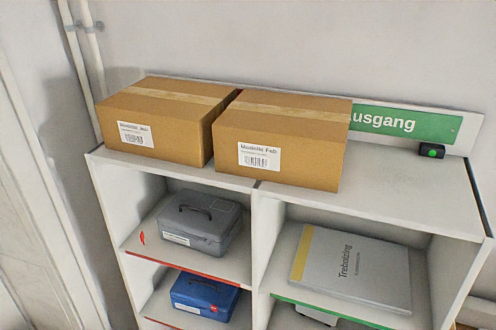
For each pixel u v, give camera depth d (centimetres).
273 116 82.0
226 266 105.4
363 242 109.9
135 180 114.8
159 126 84.6
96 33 113.9
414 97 91.0
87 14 104.7
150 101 90.1
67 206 130.3
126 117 86.9
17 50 101.6
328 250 107.2
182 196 118.9
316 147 73.5
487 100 85.6
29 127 106.7
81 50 119.6
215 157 83.2
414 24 82.4
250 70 102.5
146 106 87.4
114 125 89.9
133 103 89.1
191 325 127.1
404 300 92.3
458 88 86.4
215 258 108.1
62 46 115.9
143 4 103.0
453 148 91.0
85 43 117.5
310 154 74.9
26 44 103.9
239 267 105.1
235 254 109.4
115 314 172.0
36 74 108.7
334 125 77.8
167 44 107.3
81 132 130.4
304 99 90.6
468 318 113.8
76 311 143.6
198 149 84.0
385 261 103.4
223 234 104.8
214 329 125.7
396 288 95.4
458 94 87.1
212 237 104.0
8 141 102.1
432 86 88.1
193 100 90.4
